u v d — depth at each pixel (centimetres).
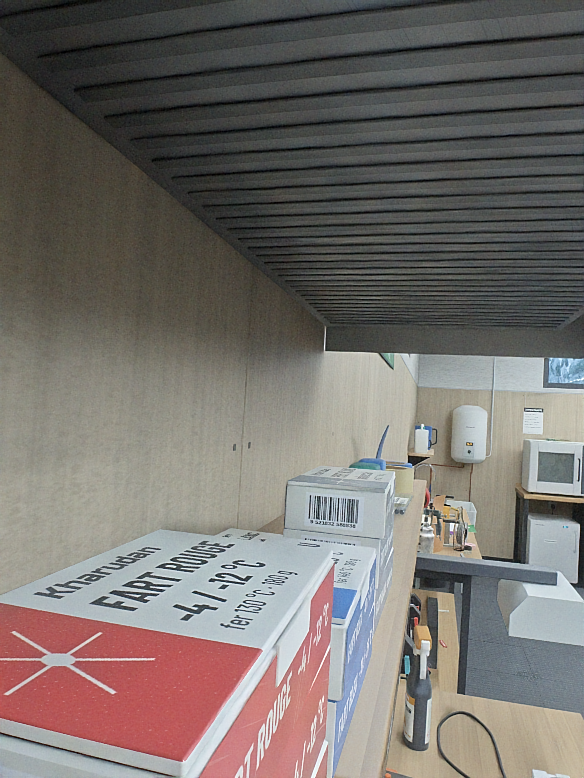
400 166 37.8
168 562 18.0
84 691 9.6
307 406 99.8
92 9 23.9
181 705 9.4
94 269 36.9
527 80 27.3
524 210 44.2
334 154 36.6
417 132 33.6
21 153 29.9
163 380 47.0
